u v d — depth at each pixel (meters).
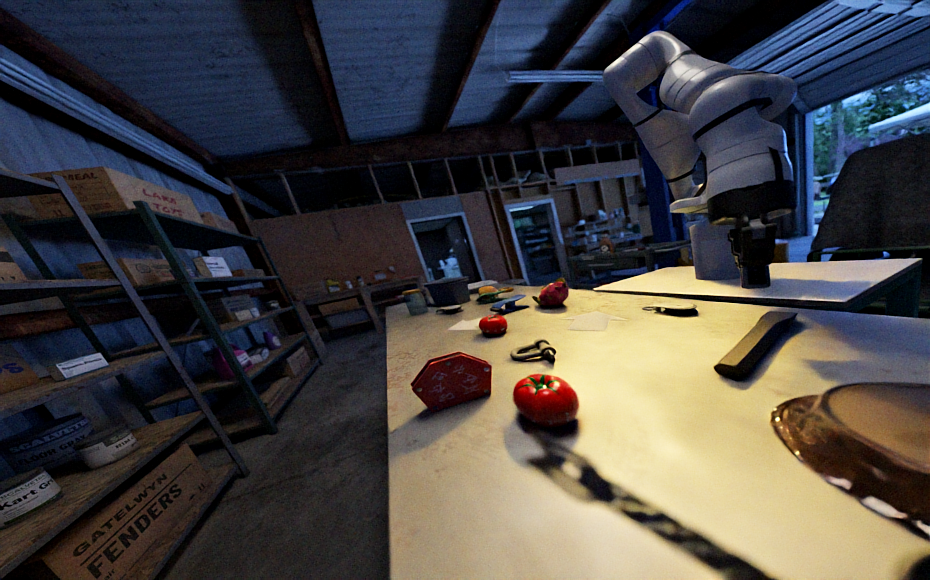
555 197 4.653
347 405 1.661
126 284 0.975
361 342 3.232
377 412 1.504
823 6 2.299
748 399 0.232
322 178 4.819
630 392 0.274
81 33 1.687
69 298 1.167
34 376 0.832
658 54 0.456
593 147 4.647
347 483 1.019
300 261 3.542
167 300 1.950
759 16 2.842
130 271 1.303
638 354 0.351
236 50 2.060
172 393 1.421
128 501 0.776
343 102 2.994
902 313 0.539
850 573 0.117
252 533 0.882
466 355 0.325
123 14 1.648
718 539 0.138
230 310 1.931
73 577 0.628
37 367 1.160
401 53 2.500
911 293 0.522
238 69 2.237
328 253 3.628
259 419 1.515
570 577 0.134
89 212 1.205
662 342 0.372
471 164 6.061
